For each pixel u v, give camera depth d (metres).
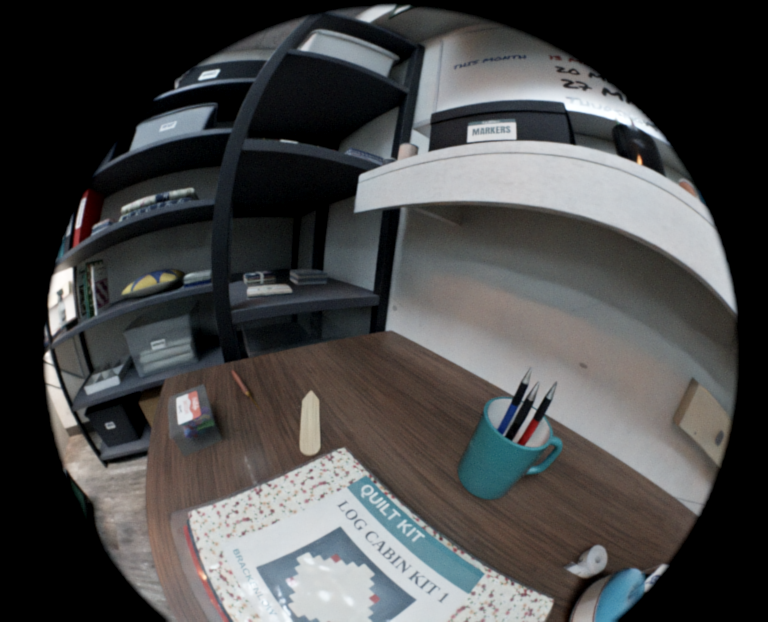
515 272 0.348
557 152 0.112
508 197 0.185
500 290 0.382
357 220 0.685
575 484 0.190
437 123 0.216
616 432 0.224
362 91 0.298
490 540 0.144
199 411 0.189
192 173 0.516
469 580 0.088
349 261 0.773
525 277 0.335
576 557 0.093
